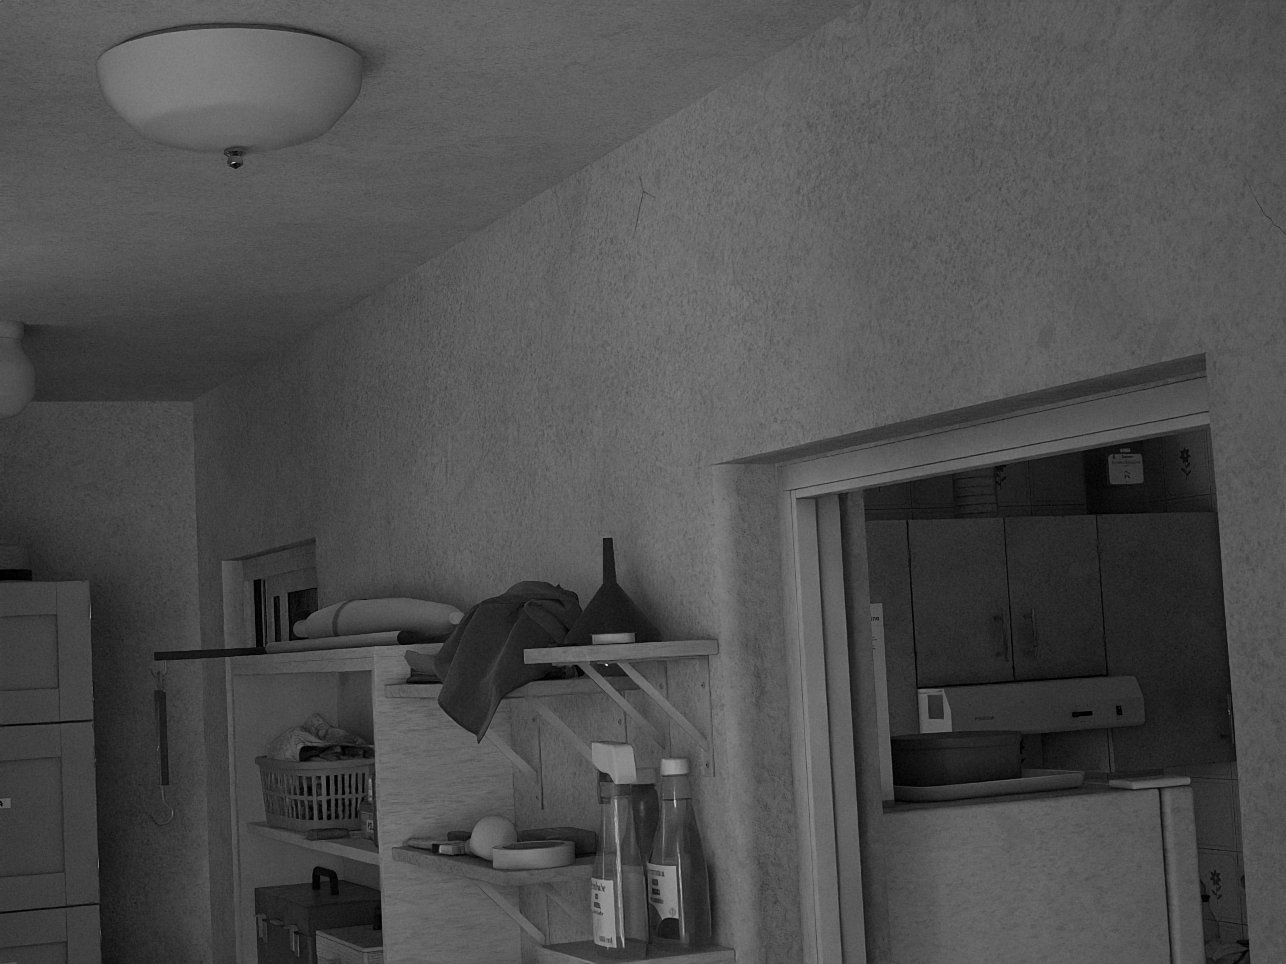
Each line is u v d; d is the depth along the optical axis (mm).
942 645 5457
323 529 4006
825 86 2213
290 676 3863
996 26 1922
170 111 2131
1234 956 5488
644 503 2650
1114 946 2884
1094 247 1792
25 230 3020
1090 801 2890
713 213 2459
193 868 4942
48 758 4405
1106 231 1777
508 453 3090
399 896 3002
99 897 4413
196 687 4985
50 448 4899
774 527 2493
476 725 2597
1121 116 1756
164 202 2888
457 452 3296
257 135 2183
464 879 3044
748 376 2384
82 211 2916
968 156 1967
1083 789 2981
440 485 3374
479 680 2626
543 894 2976
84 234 3069
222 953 4842
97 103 2369
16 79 2257
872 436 2225
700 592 2506
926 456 2191
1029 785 2963
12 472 4859
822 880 2422
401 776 3020
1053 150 1844
